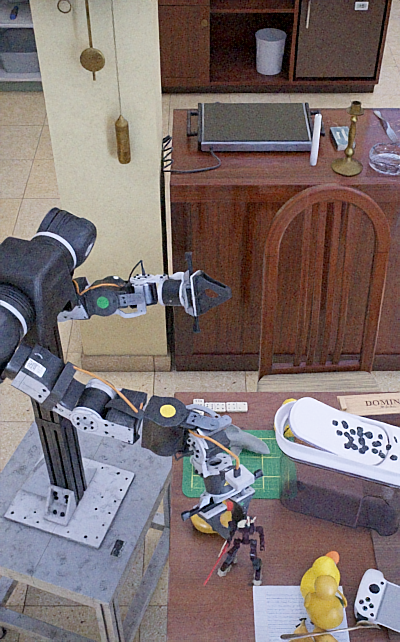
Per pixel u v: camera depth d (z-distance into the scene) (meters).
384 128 2.533
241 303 2.648
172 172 2.354
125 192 2.336
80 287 1.686
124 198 2.351
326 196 1.921
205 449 1.320
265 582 1.485
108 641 1.900
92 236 1.535
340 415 1.468
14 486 1.959
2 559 1.815
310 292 2.613
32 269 1.378
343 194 1.921
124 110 2.149
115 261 2.521
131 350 2.808
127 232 2.440
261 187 2.313
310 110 2.619
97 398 1.367
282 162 2.391
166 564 2.316
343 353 2.817
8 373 1.336
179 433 1.339
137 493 1.942
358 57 4.205
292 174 2.343
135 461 2.012
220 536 1.556
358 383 2.197
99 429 1.365
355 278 2.569
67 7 1.952
